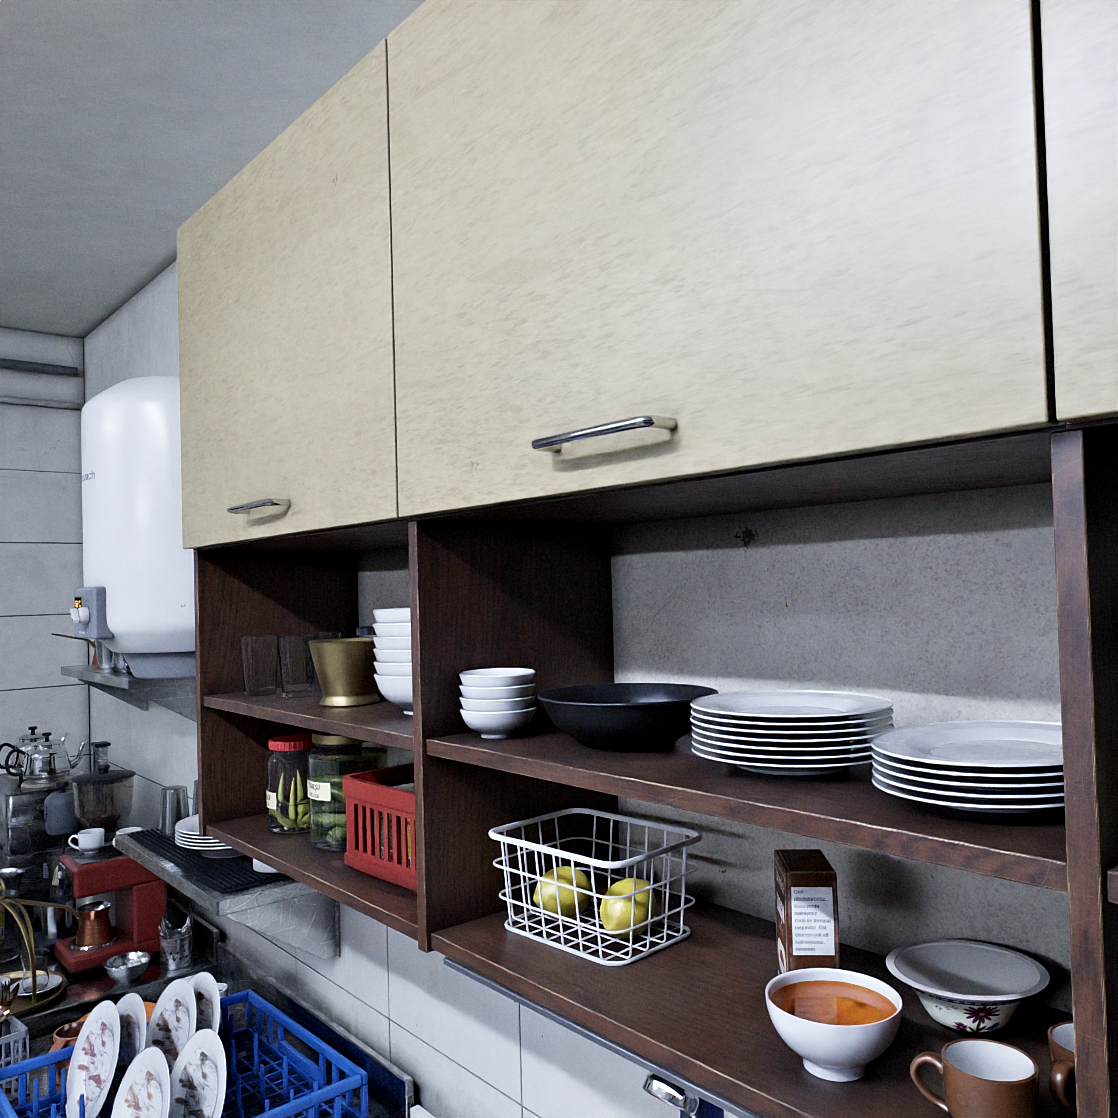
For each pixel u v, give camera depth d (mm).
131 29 1542
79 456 3323
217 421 1478
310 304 1225
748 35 680
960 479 789
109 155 1976
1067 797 535
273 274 1313
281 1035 1894
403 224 1047
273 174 1311
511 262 897
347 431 1150
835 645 1001
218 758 1618
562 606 1206
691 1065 762
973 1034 790
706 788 765
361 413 1123
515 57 890
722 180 700
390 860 1295
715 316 706
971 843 586
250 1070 1857
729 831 1113
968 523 890
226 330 1447
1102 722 532
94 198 2185
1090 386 507
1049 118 522
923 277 579
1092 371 506
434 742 1051
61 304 2956
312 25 1544
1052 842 583
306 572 1736
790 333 654
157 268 2658
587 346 815
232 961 2215
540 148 862
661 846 1197
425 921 1058
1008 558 861
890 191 596
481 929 1067
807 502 977
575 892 975
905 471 719
